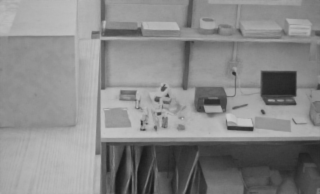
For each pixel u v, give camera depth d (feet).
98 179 6.815
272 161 15.176
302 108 13.221
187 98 13.465
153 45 13.492
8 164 4.209
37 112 4.682
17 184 3.987
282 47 13.752
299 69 14.044
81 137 4.606
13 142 4.493
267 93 13.490
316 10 13.397
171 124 12.303
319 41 12.782
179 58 13.685
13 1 5.159
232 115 12.371
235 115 12.785
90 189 3.972
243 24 12.850
